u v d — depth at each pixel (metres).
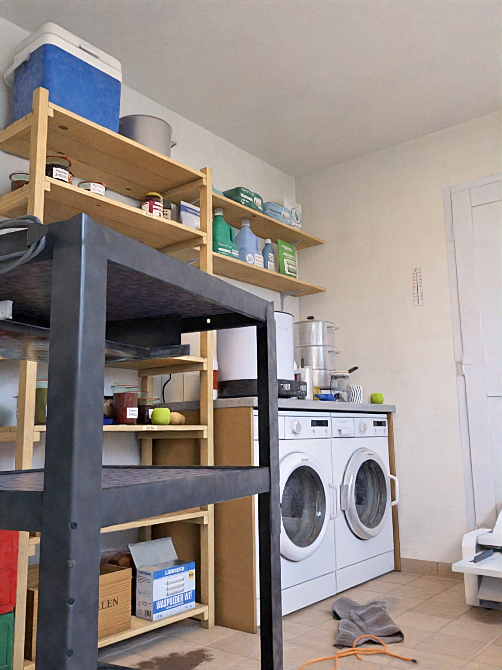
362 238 3.692
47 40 2.225
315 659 2.033
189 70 2.852
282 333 2.668
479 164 3.287
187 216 2.966
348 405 3.009
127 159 2.479
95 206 2.261
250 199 3.268
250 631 2.309
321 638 2.240
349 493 2.925
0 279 1.137
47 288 1.211
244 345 2.616
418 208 3.482
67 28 2.544
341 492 2.920
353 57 2.776
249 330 2.622
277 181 3.910
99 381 0.844
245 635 2.288
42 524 0.795
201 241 2.620
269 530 1.361
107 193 2.792
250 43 2.663
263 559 1.357
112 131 2.282
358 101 3.145
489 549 2.672
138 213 2.340
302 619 2.472
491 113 3.280
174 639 2.257
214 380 2.649
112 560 2.349
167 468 1.484
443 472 3.205
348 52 2.738
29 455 1.860
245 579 2.354
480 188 3.257
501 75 2.937
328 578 2.757
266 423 1.405
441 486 3.202
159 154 2.465
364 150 3.694
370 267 3.632
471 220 3.267
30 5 2.405
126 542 2.640
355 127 3.413
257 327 1.452
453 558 3.118
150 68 2.831
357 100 3.136
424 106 3.205
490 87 3.039
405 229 3.518
